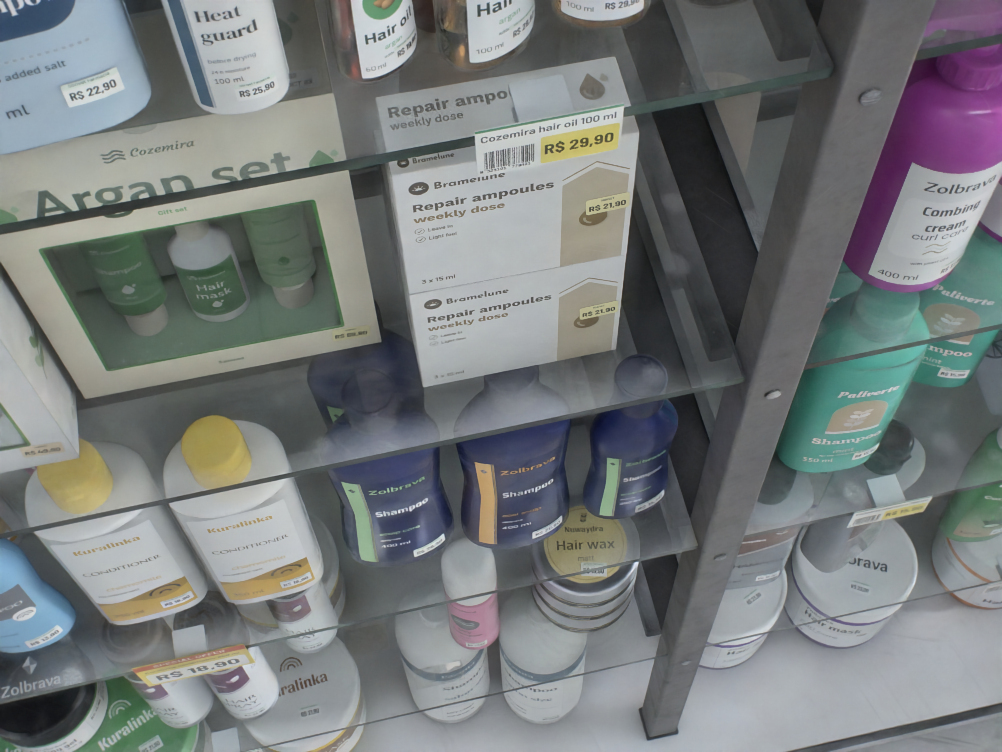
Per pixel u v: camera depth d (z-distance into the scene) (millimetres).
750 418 785
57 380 718
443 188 601
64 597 933
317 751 1332
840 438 941
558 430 836
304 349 756
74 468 778
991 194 717
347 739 1367
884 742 1535
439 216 618
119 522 799
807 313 690
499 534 943
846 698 1435
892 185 704
